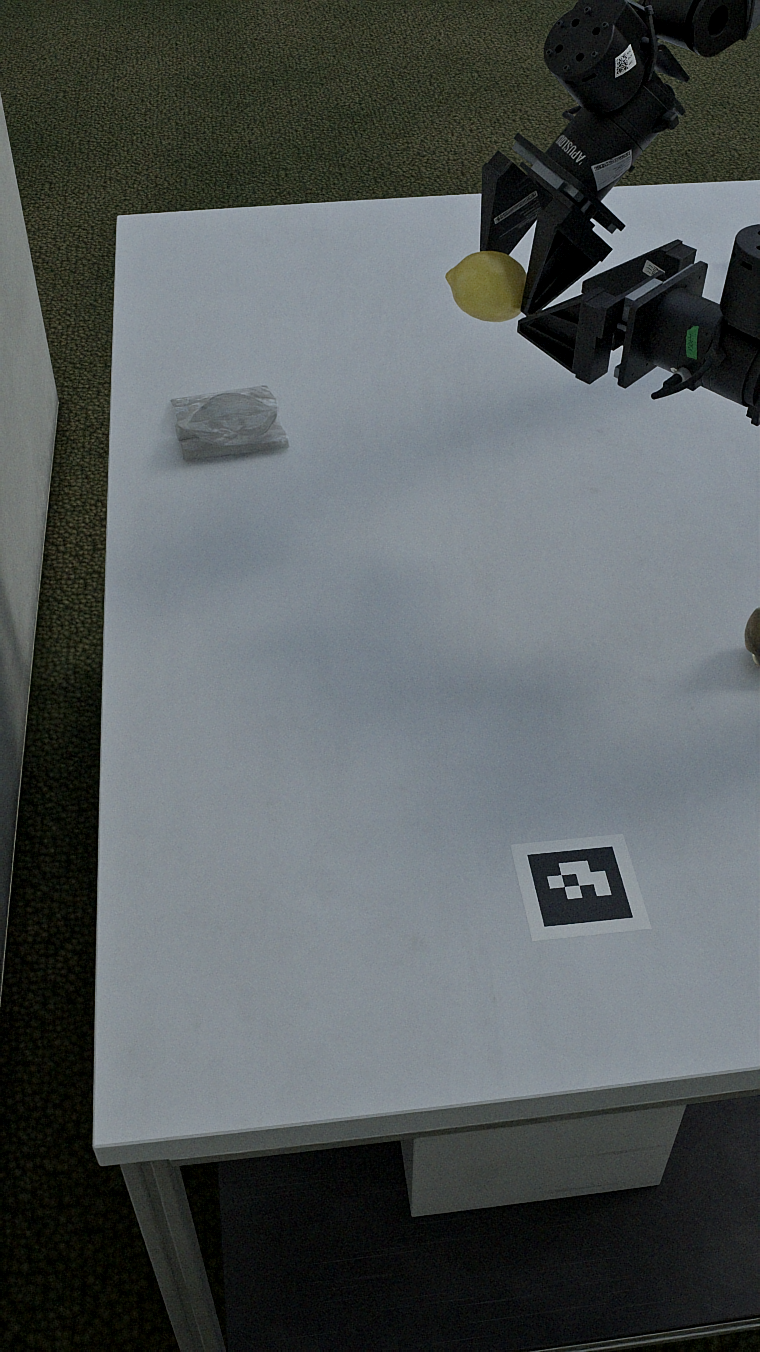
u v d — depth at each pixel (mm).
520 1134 1237
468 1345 1249
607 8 1020
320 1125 864
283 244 1671
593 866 1002
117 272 1624
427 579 1229
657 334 1046
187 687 1133
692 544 1264
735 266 971
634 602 1207
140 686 1133
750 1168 1371
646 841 1019
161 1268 1015
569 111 1172
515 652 1162
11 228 2324
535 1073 884
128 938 958
